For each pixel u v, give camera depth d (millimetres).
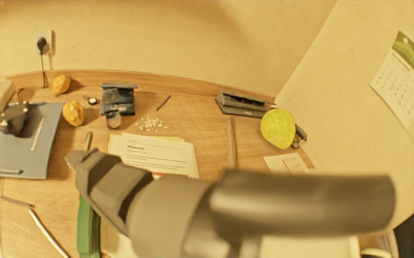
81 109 354
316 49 699
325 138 709
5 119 160
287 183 59
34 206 180
